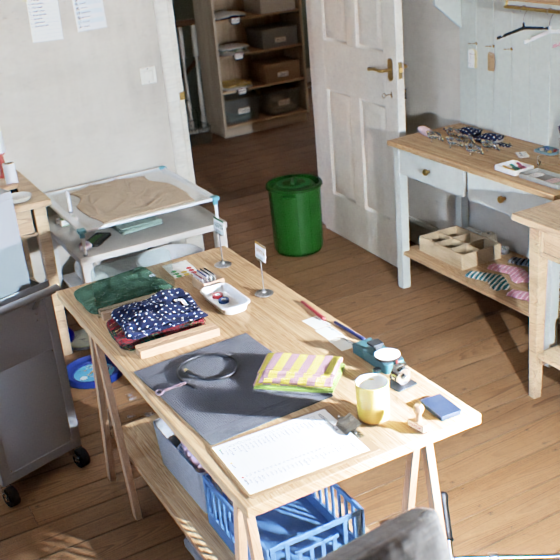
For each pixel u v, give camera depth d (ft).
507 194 12.420
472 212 15.482
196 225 14.375
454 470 10.680
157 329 8.746
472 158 13.234
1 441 10.518
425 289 15.249
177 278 10.143
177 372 8.124
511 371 12.605
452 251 14.295
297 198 16.505
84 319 9.378
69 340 14.128
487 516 9.888
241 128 25.345
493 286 13.522
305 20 30.277
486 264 14.335
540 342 11.620
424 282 15.505
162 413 7.594
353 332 8.542
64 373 10.945
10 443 10.621
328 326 8.760
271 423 7.301
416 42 15.609
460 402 7.345
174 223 14.547
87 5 14.697
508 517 9.844
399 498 10.297
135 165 15.936
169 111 15.875
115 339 8.820
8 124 14.694
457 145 13.860
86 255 13.549
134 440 10.613
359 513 8.230
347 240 17.551
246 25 25.598
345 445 6.916
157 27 15.318
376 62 15.058
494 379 12.452
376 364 7.928
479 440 11.184
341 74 16.171
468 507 10.052
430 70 15.474
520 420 11.502
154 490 9.722
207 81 25.201
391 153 15.346
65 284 15.807
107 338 8.936
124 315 9.008
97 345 9.832
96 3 14.754
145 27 15.263
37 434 10.867
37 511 10.649
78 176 15.512
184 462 9.309
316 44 16.703
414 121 16.253
